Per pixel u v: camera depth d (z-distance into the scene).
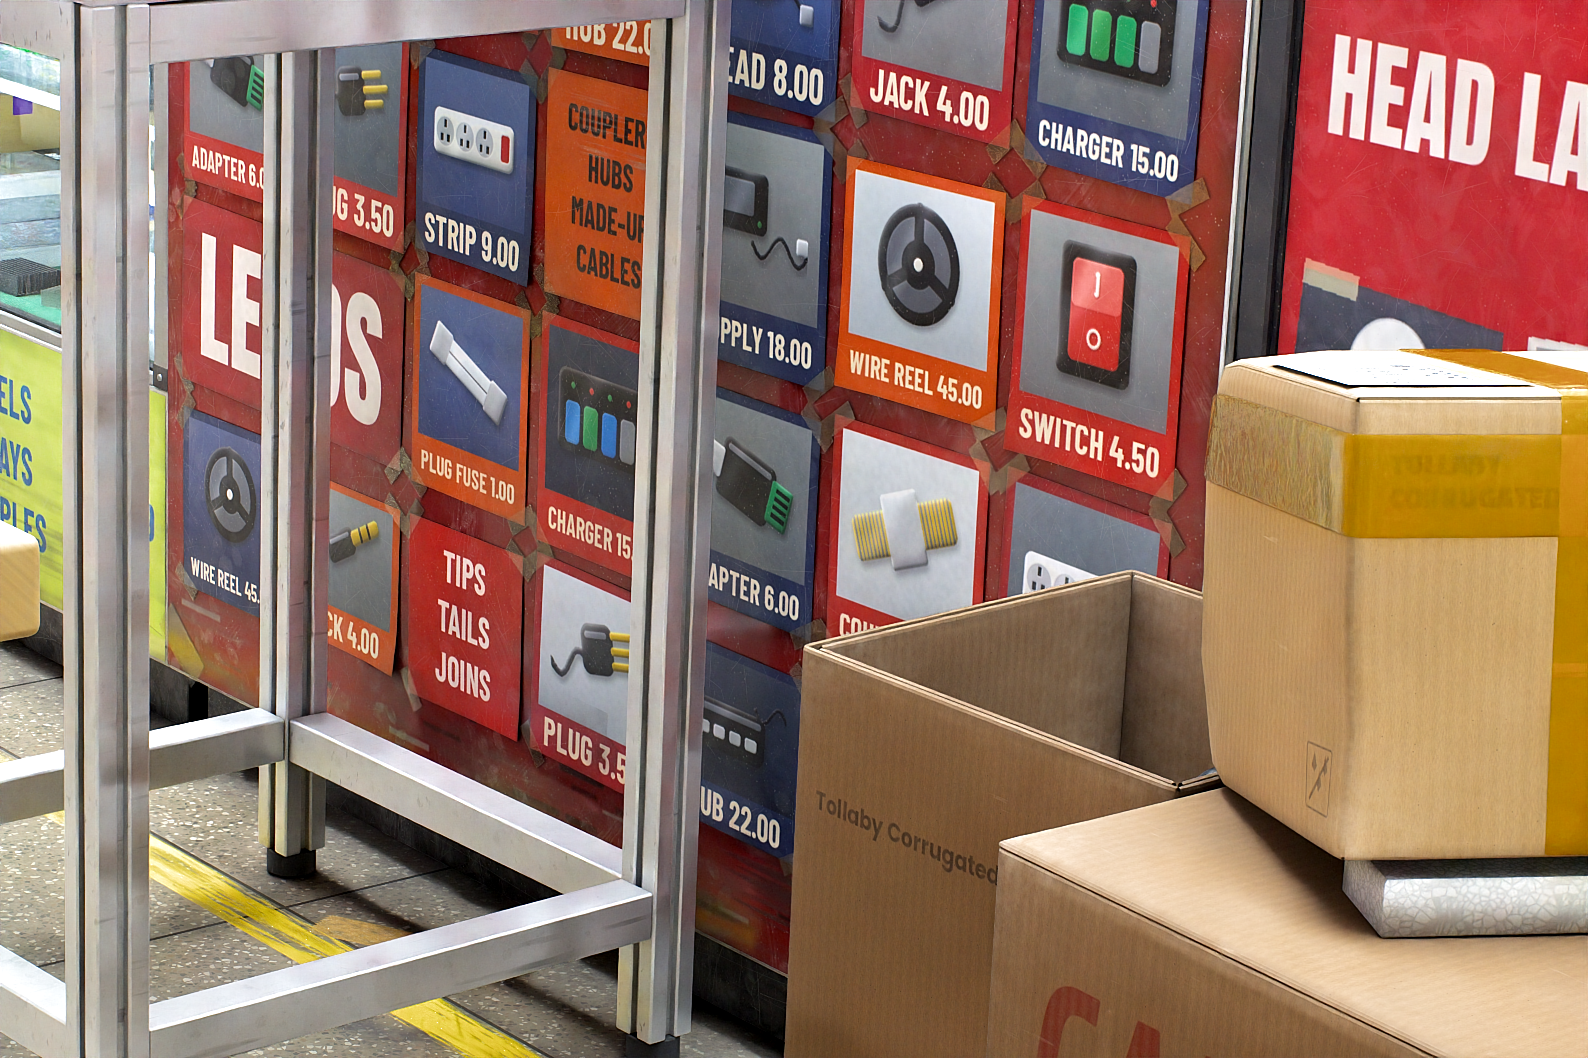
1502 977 1.850
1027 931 1.987
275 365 3.161
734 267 2.848
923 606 2.743
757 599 2.883
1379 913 1.889
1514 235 2.312
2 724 3.602
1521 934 1.901
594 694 3.054
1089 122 2.550
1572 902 1.900
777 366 2.827
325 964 2.736
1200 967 1.885
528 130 3.015
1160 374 2.533
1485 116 2.316
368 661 3.291
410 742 3.263
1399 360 2.022
